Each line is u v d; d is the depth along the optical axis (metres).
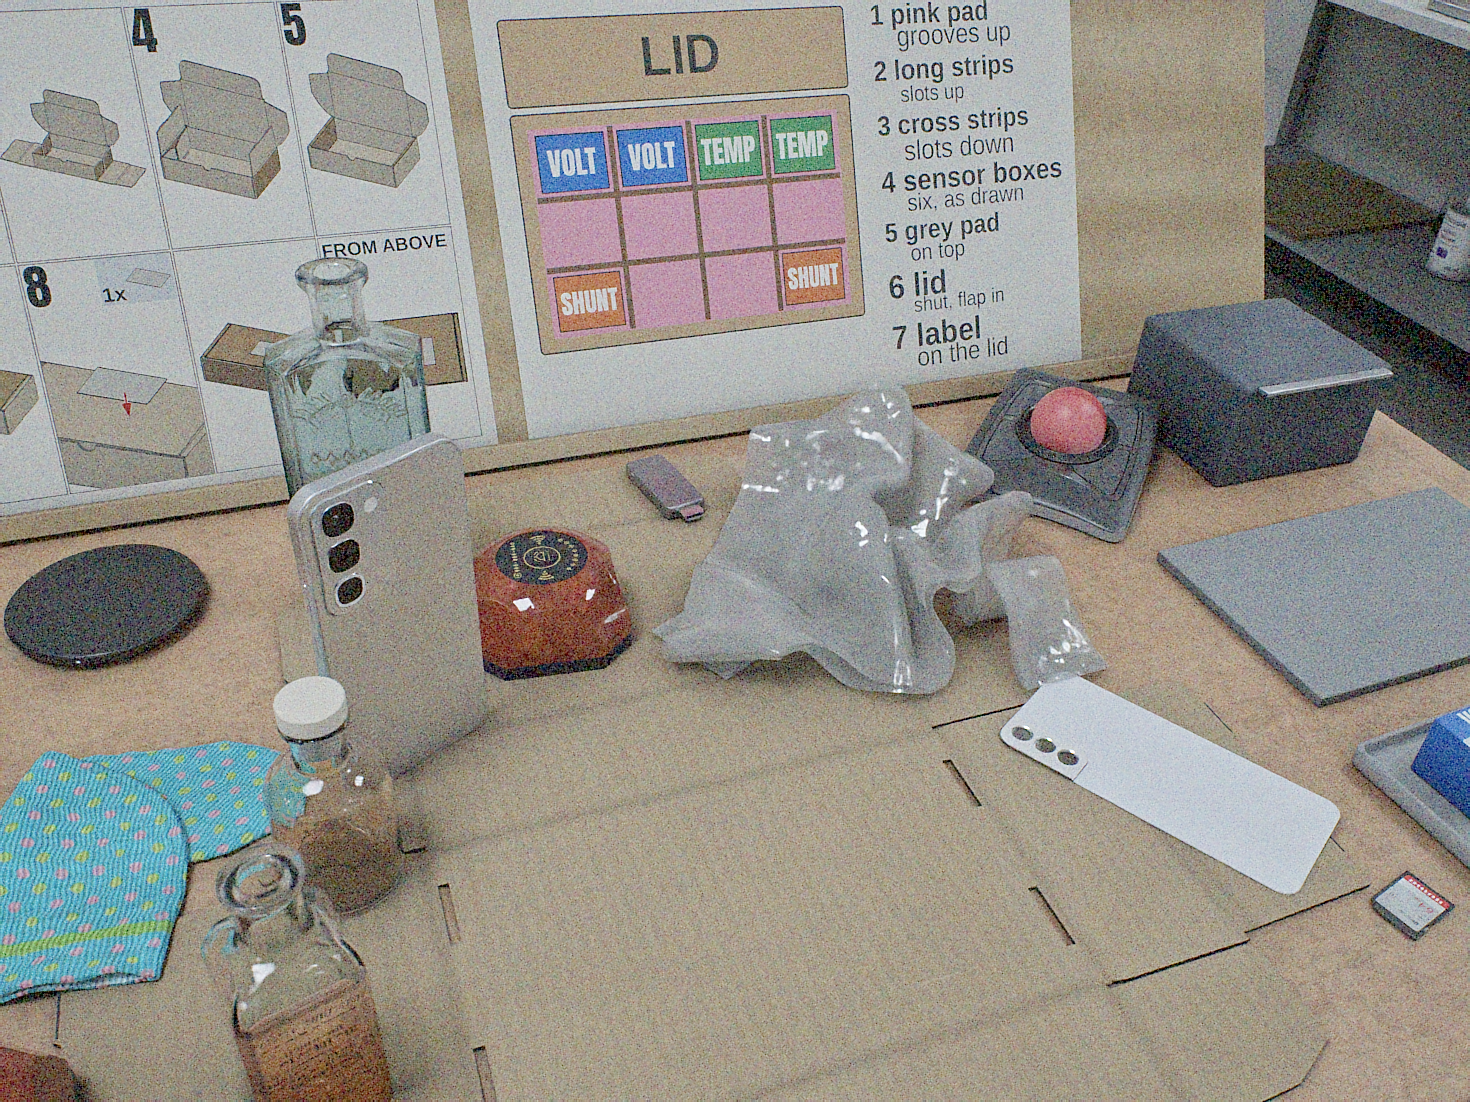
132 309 0.726
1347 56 3.329
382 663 0.548
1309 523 0.789
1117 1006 0.507
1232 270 0.975
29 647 0.637
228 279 0.739
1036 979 0.515
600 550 0.668
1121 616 0.716
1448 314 2.614
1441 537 0.783
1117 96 0.912
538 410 0.815
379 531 0.512
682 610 0.697
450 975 0.504
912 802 0.590
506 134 0.776
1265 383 0.792
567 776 0.594
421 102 0.756
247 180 0.733
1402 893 0.561
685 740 0.616
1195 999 0.511
